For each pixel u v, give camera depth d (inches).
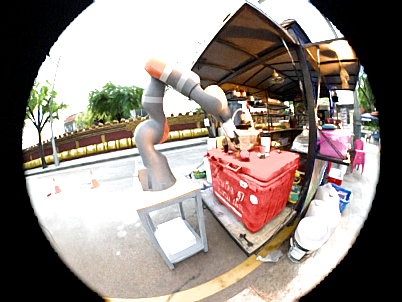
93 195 67.02
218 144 39.09
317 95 19.97
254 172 21.96
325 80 31.32
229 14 14.41
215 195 45.11
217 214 37.25
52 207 31.44
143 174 25.91
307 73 19.45
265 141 31.63
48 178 78.10
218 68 44.00
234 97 76.02
